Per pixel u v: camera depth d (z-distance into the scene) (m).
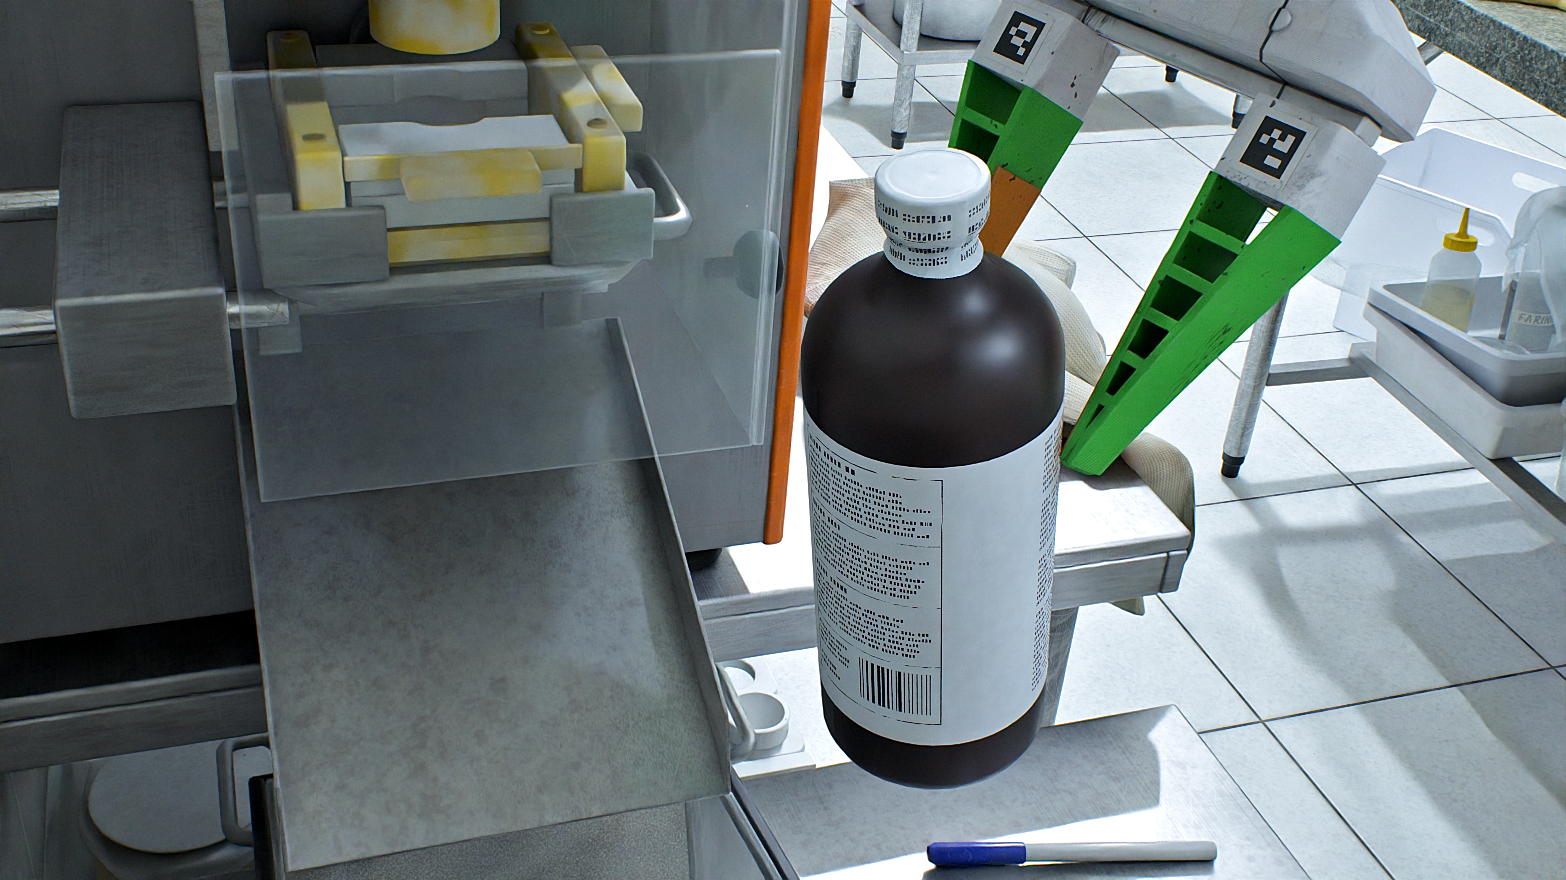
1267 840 0.840
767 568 0.835
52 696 0.720
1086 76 0.472
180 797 1.357
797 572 0.834
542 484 0.637
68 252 0.501
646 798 0.576
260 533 0.602
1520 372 2.178
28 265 0.623
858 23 3.709
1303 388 2.838
